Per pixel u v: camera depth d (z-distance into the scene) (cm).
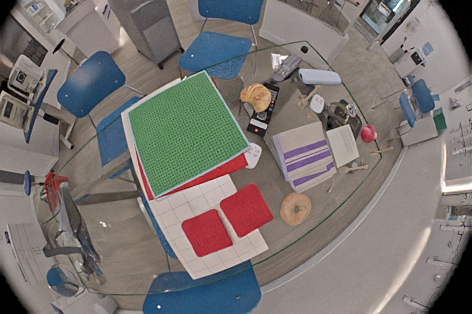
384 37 136.9
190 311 24.2
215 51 80.2
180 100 39.3
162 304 26.3
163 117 38.4
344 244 81.9
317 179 35.3
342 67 133.2
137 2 55.6
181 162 35.9
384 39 140.5
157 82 126.4
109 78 52.6
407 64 105.6
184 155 36.3
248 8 59.1
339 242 87.4
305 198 32.4
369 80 131.9
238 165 35.6
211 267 31.2
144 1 58.3
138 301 80.4
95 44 108.8
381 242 51.4
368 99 124.8
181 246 32.4
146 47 100.3
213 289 32.3
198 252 29.2
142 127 37.9
